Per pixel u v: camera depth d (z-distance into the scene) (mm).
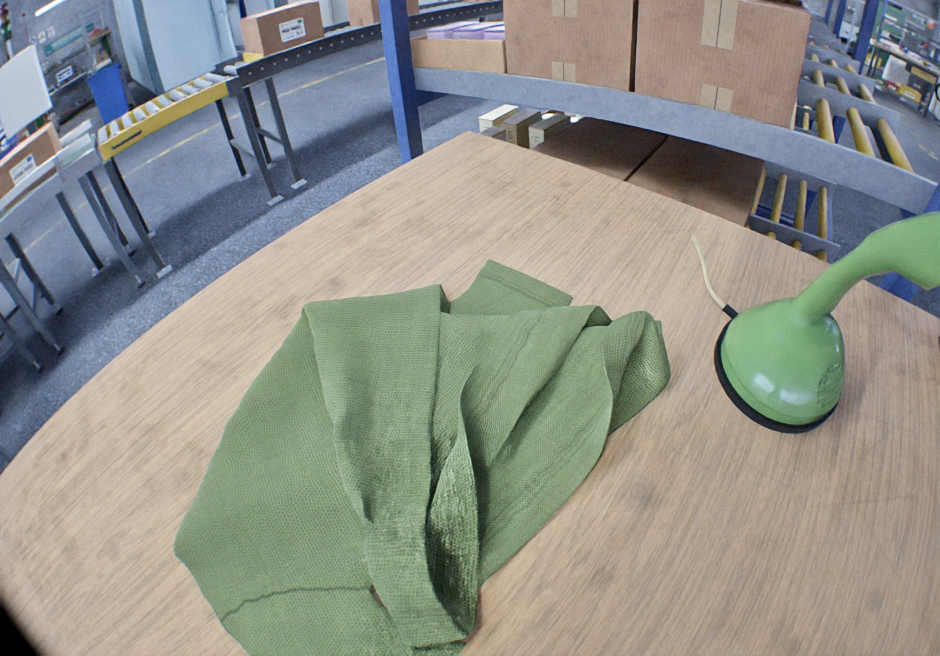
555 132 1081
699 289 362
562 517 215
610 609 171
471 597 175
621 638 157
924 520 166
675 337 320
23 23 3259
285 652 132
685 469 235
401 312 318
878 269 178
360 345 293
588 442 248
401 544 181
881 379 271
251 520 185
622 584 182
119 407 235
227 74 1889
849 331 315
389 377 279
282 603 156
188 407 250
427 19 2493
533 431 256
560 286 366
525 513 215
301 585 168
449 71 799
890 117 633
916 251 147
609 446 251
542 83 689
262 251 400
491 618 168
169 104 1395
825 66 952
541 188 493
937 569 131
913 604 120
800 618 145
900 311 330
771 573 173
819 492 208
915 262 148
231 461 213
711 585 175
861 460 219
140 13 3420
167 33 3950
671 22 517
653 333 288
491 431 251
